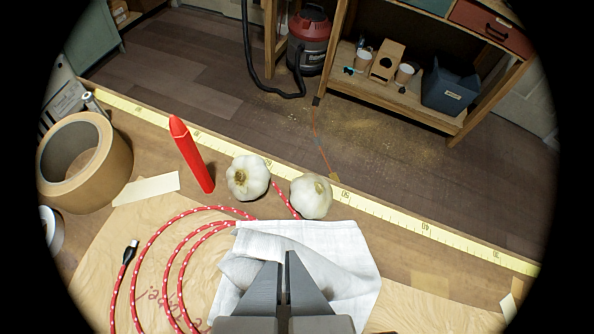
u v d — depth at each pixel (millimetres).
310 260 149
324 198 225
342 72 1459
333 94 1616
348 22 1586
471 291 219
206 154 271
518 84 1475
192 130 286
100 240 206
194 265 208
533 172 1470
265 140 1347
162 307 185
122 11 1627
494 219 1235
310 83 1651
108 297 181
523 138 1646
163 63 1614
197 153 190
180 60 1646
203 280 202
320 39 1402
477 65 1445
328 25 1405
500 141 1584
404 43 1631
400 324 198
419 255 235
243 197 228
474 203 1277
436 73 1237
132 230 216
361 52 1438
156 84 1495
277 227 225
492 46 1375
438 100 1308
